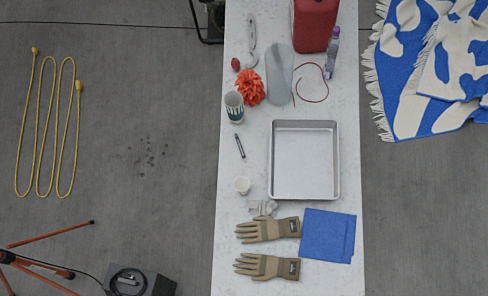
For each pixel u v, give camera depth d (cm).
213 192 191.9
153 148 197.7
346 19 124.3
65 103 203.6
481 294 179.0
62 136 199.5
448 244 184.5
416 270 181.9
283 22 124.4
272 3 125.9
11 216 190.4
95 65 208.3
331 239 107.6
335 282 105.9
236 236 107.9
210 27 209.4
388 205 189.2
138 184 193.4
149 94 204.4
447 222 186.9
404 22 206.1
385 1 212.9
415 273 181.6
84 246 186.6
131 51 210.0
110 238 187.4
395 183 191.7
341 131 116.0
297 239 108.7
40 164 196.3
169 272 183.3
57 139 199.2
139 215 189.8
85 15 214.9
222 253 108.1
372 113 200.4
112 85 205.7
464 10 203.9
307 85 119.5
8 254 135.8
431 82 201.4
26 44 211.2
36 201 192.0
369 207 189.1
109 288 148.2
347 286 105.6
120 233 187.9
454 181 191.5
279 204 111.1
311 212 109.5
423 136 196.5
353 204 110.8
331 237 107.7
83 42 211.3
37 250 186.5
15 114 202.3
